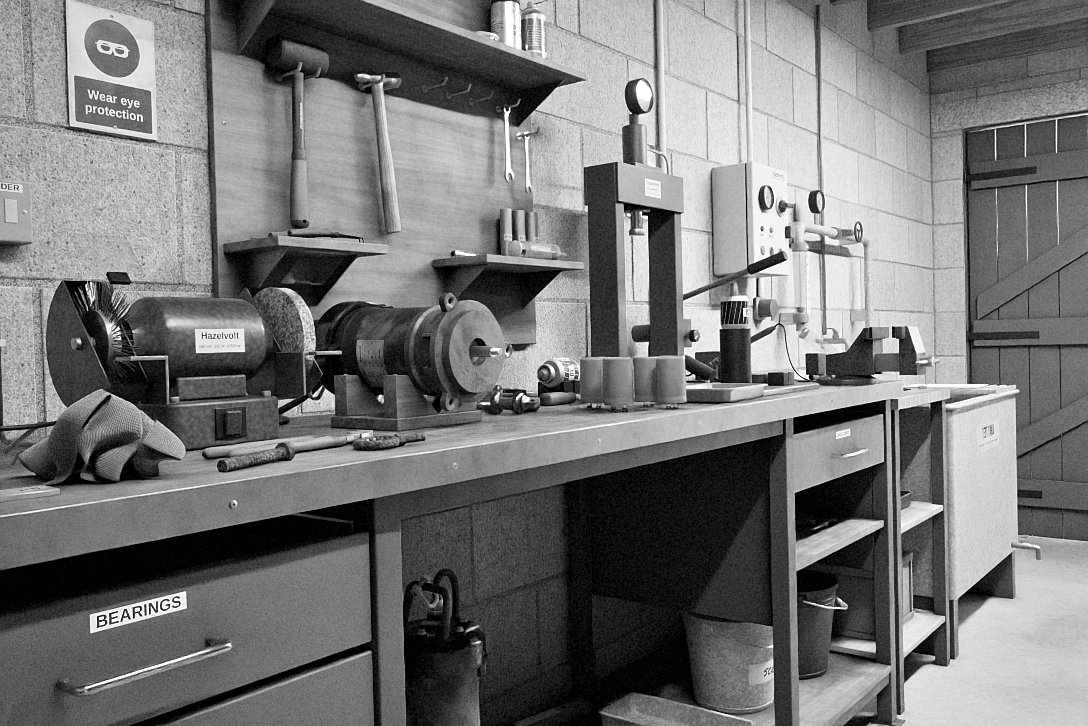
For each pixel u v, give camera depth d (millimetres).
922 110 4700
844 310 3832
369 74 1761
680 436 1526
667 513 2154
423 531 1928
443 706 1453
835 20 3776
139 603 835
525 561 2189
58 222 1356
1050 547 4381
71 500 778
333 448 1130
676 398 1619
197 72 1534
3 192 1265
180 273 1510
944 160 4770
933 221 4814
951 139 4746
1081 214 4423
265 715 938
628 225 2556
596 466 1398
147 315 1147
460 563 2014
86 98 1384
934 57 4734
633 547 2214
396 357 1365
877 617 2450
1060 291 4487
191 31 1526
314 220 1694
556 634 2281
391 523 1067
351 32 1722
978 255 4709
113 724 816
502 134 2109
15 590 1216
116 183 1424
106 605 812
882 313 4195
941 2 3878
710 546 2087
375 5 1590
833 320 3725
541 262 1974
